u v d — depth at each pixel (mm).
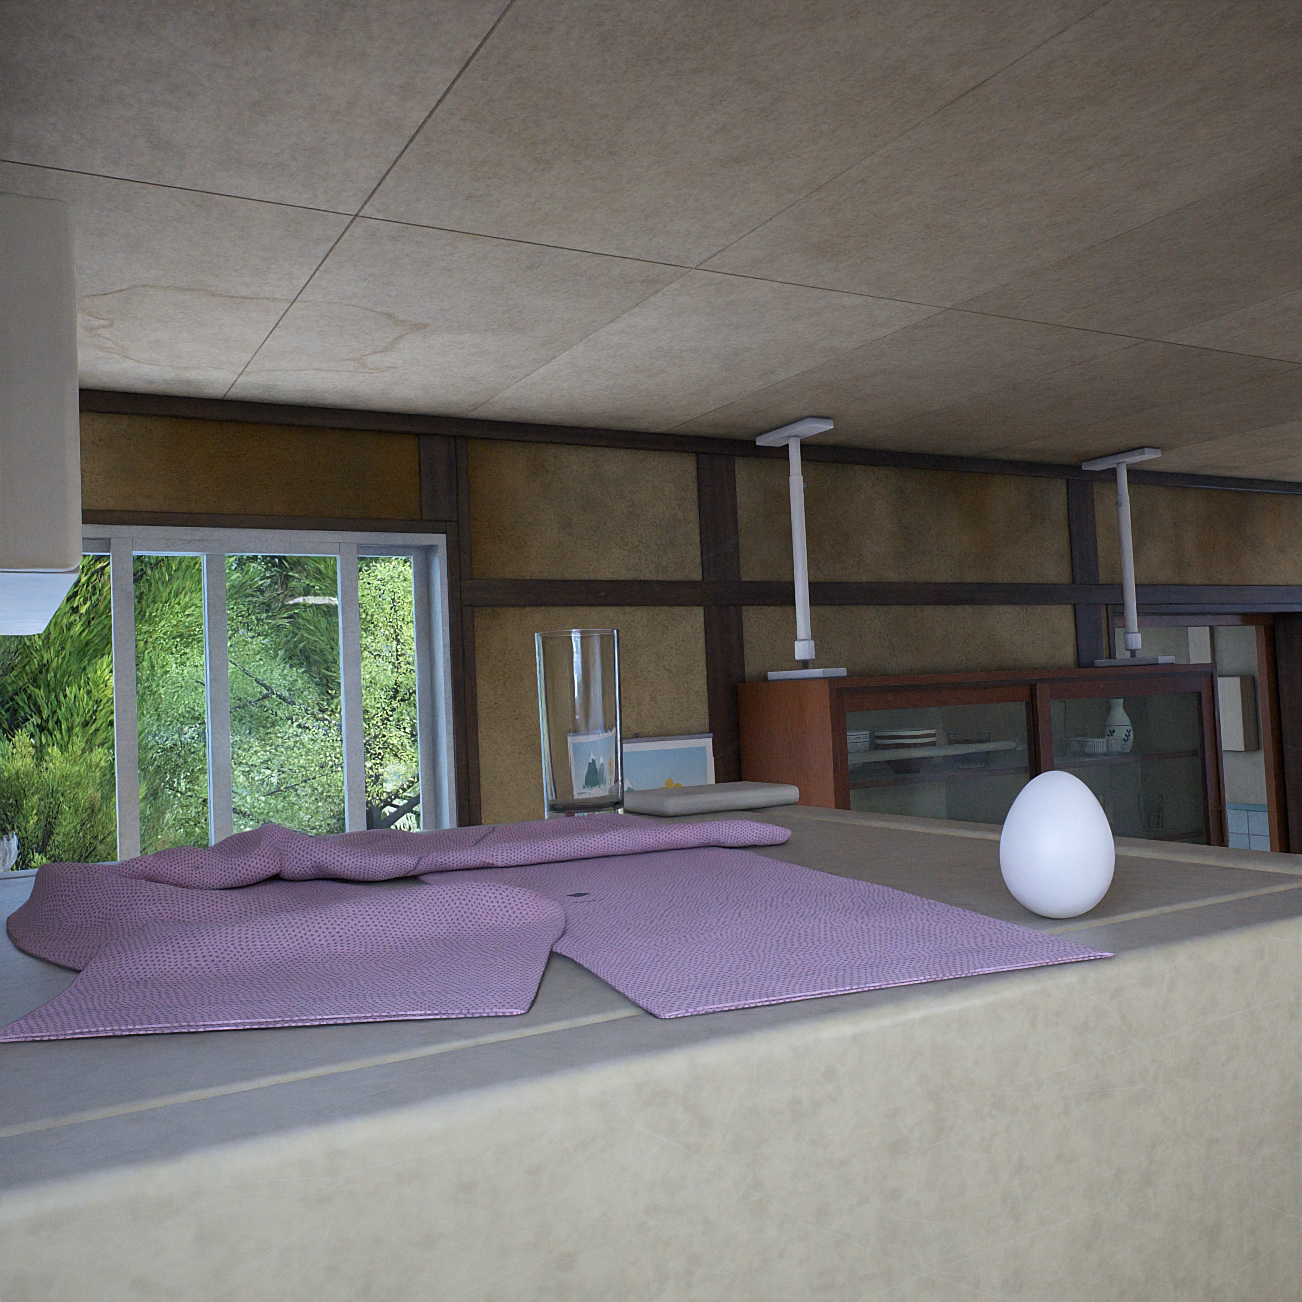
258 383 2172
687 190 1422
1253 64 1185
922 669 3099
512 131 1255
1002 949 428
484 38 1080
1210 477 3684
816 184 1421
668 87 1178
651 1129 325
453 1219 297
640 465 2728
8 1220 251
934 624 3128
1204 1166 432
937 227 1573
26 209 961
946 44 1122
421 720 2524
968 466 3195
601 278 1708
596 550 2660
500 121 1232
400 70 1124
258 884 669
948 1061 377
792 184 1418
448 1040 352
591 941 472
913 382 2379
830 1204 352
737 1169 337
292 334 1898
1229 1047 443
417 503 2466
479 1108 303
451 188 1387
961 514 3198
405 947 470
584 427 2644
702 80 1168
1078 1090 404
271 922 476
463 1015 375
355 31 1056
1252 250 1713
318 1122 288
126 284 1647
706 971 414
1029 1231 389
